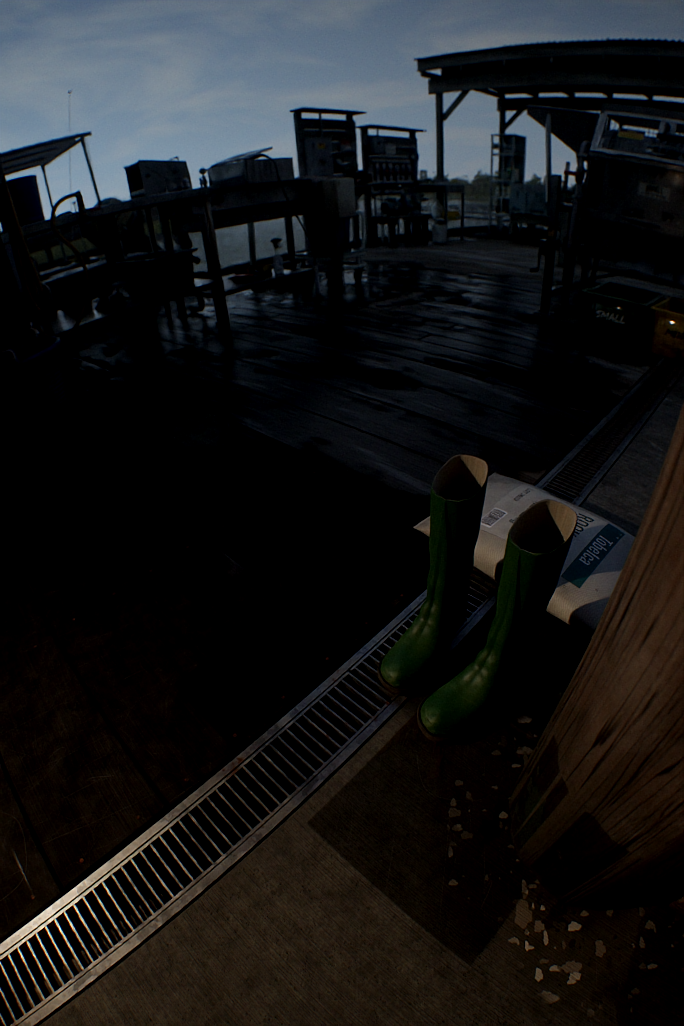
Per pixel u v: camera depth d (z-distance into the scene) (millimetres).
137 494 1524
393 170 5643
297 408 1922
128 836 720
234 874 674
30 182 1919
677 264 2218
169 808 775
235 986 543
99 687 959
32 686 962
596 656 435
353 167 5236
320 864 684
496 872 651
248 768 839
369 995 531
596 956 531
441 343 2474
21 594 1194
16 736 864
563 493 1402
